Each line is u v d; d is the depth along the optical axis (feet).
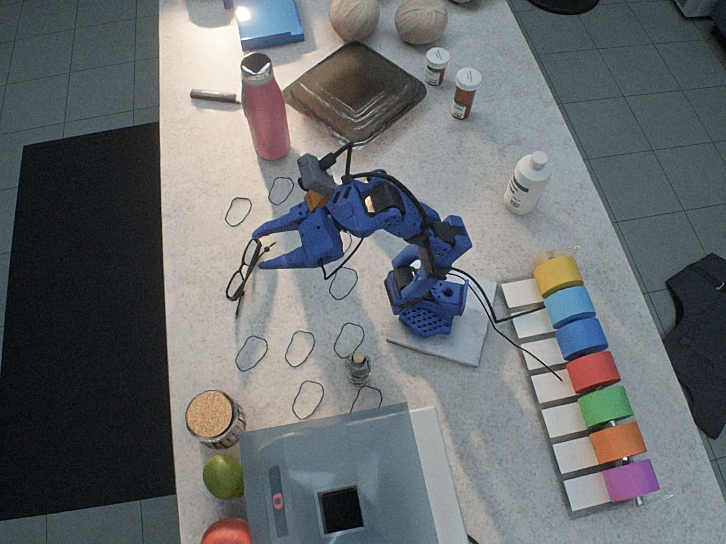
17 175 7.050
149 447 5.536
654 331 3.001
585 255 3.205
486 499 2.616
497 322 2.924
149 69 7.884
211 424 2.475
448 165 3.475
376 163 3.474
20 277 6.357
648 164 7.228
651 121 7.564
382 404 2.816
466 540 2.036
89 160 7.112
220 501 2.599
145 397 5.762
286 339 2.963
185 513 2.571
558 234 3.265
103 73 7.855
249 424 2.763
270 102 3.028
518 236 3.256
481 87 3.772
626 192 7.020
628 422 2.780
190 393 2.827
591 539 2.533
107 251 6.521
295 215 2.012
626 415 2.530
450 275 3.091
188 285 3.094
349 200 1.972
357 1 3.724
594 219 3.315
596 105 7.669
